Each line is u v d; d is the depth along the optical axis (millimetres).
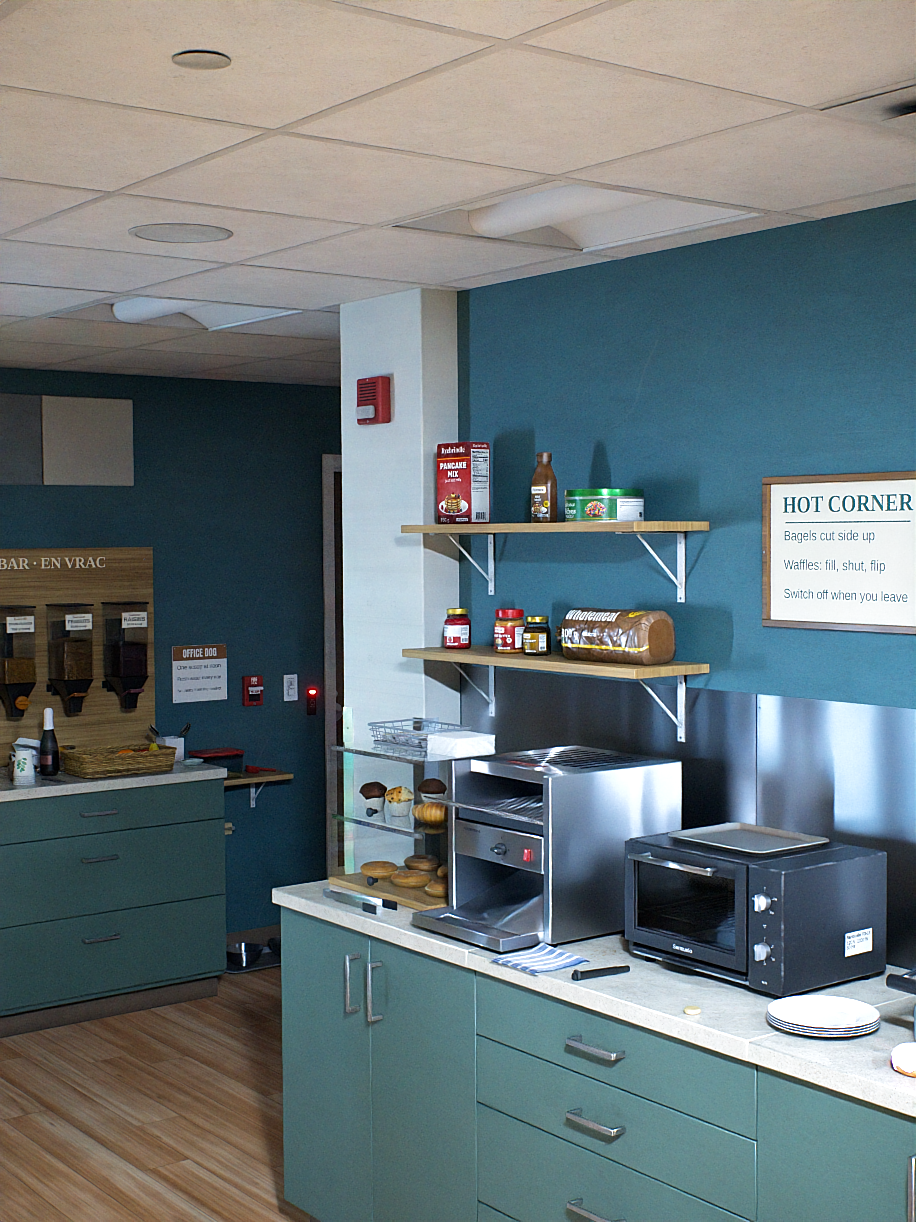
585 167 3033
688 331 3875
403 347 4572
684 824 3936
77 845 6125
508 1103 3546
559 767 3724
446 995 3712
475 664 4566
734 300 3756
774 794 3706
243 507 7186
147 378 6891
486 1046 3601
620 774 3703
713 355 3814
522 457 4374
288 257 3998
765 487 3680
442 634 4584
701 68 2395
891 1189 2739
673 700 3951
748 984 3250
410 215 3476
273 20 2157
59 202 3321
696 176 3121
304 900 4135
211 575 7102
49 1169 4794
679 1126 3133
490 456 4482
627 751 4085
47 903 6062
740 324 3744
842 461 3526
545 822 3594
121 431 6802
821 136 2812
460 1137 3688
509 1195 3554
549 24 2178
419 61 2349
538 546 4334
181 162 2972
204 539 7076
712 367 3818
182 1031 6120
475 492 4322
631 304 4025
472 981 3633
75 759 6229
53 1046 5951
